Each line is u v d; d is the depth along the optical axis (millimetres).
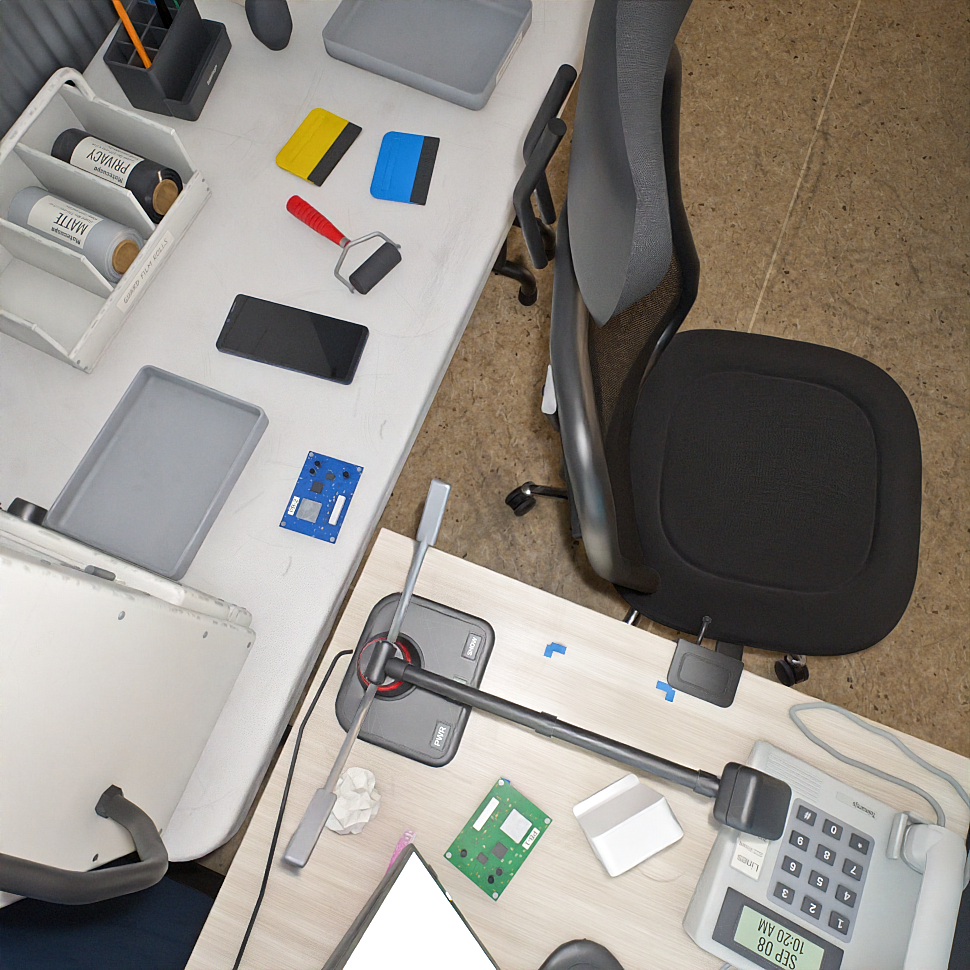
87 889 405
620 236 426
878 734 750
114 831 606
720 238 1804
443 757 721
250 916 711
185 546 769
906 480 1139
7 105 931
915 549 1117
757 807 578
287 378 862
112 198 833
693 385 1177
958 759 746
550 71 980
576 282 616
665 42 464
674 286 1036
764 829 589
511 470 1647
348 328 869
